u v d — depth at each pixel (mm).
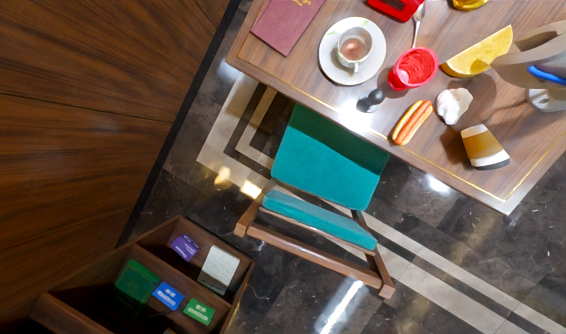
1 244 832
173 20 962
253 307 1502
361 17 545
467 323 1327
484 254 1278
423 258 1324
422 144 571
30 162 760
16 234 857
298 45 588
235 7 1303
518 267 1263
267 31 584
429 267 1324
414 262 1333
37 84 667
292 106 1341
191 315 958
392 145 581
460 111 533
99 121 895
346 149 858
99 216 1189
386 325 1392
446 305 1332
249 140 1396
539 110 531
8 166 715
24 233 881
